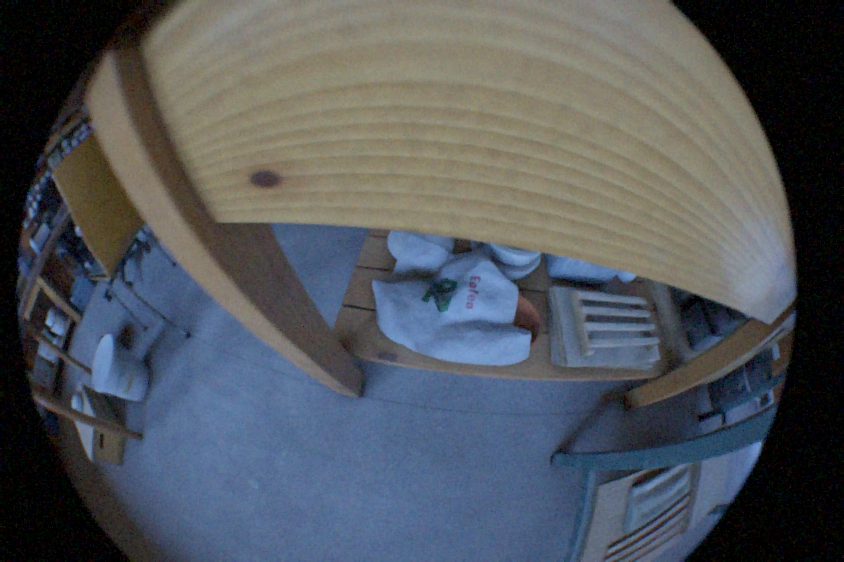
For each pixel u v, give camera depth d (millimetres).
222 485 432
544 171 75
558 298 544
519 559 318
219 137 76
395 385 672
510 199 89
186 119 64
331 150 84
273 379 668
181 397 583
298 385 663
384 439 581
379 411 628
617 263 100
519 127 64
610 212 78
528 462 516
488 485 490
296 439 566
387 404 640
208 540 270
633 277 593
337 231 1038
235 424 567
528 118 60
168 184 83
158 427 485
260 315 205
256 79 55
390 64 53
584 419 565
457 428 595
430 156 81
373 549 377
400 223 112
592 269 557
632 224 78
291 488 474
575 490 430
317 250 975
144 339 697
